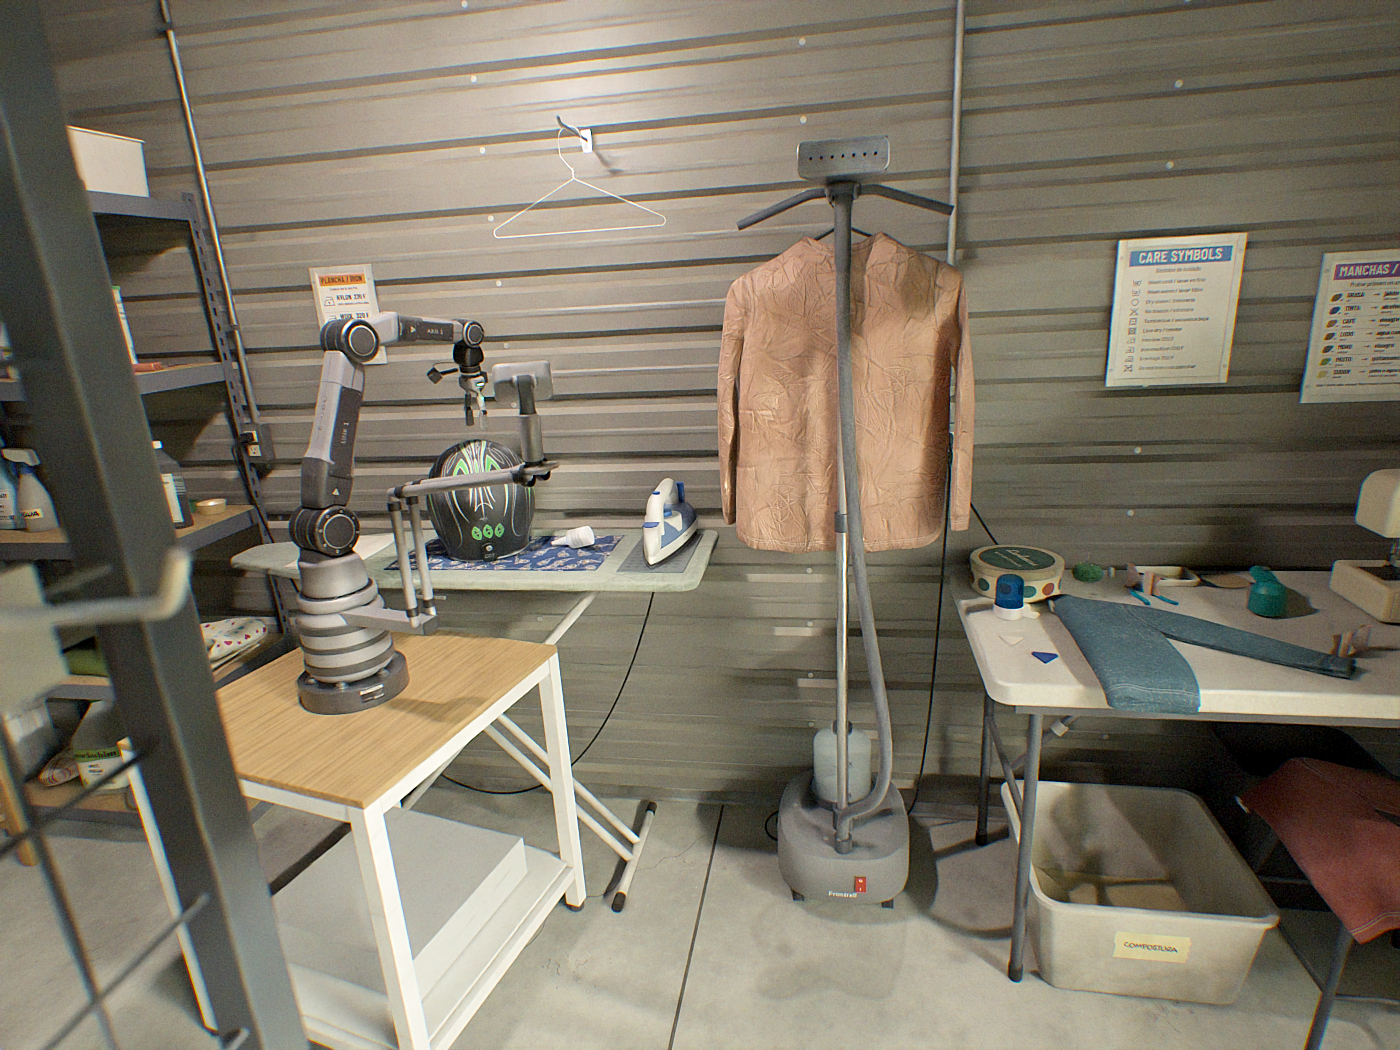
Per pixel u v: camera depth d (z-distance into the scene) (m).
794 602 2.098
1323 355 1.710
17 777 0.264
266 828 2.330
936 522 1.696
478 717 1.516
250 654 2.254
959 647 2.059
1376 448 1.768
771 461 1.674
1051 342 1.801
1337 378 1.718
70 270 0.271
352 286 2.041
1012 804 1.952
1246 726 1.918
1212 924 1.516
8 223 0.259
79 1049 1.658
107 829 2.369
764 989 1.704
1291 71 1.591
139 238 2.120
